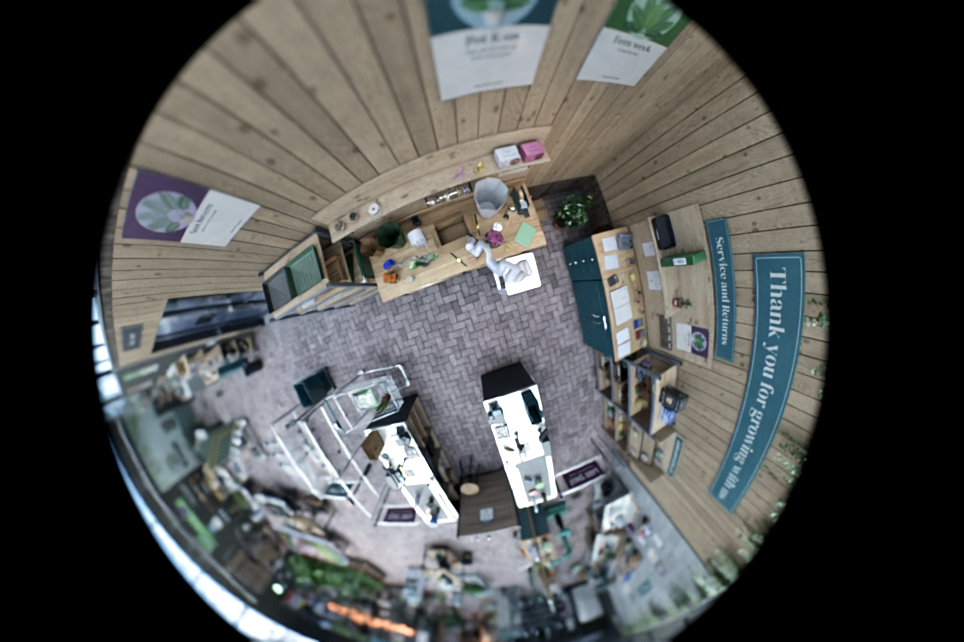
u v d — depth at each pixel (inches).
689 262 38.47
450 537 154.48
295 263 54.01
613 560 110.97
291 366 129.24
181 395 108.39
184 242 18.90
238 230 30.56
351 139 27.99
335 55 11.32
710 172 24.37
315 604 143.95
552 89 26.24
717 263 32.72
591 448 129.53
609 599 104.34
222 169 15.41
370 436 89.96
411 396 121.16
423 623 208.67
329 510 149.88
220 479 156.88
